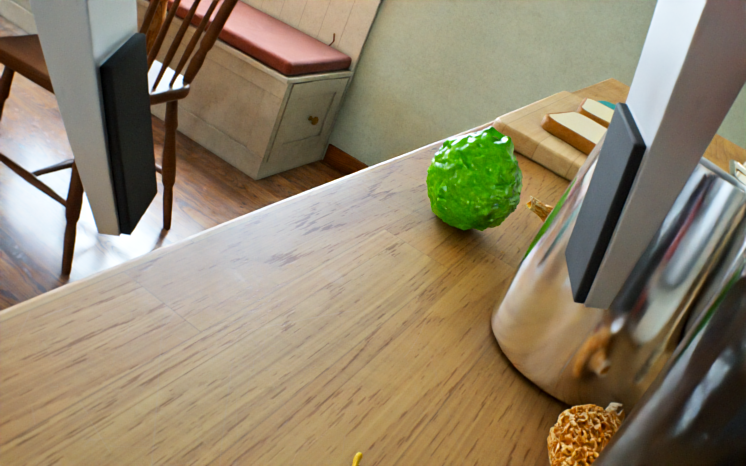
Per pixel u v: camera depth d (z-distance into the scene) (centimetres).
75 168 150.0
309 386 24.0
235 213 215.8
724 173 30.0
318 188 38.3
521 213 47.0
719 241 25.0
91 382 20.1
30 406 18.4
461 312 32.4
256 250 30.3
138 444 18.9
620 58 216.4
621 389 27.9
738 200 24.4
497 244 40.9
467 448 24.2
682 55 8.5
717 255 25.4
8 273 150.9
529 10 226.0
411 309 31.0
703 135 9.1
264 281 28.5
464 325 31.5
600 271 10.8
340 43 259.6
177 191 213.7
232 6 162.6
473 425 25.4
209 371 22.7
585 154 61.4
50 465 17.0
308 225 34.1
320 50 248.7
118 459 18.1
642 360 27.2
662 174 9.6
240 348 24.3
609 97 110.3
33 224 170.4
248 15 255.9
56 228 172.9
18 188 181.1
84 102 9.7
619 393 28.0
